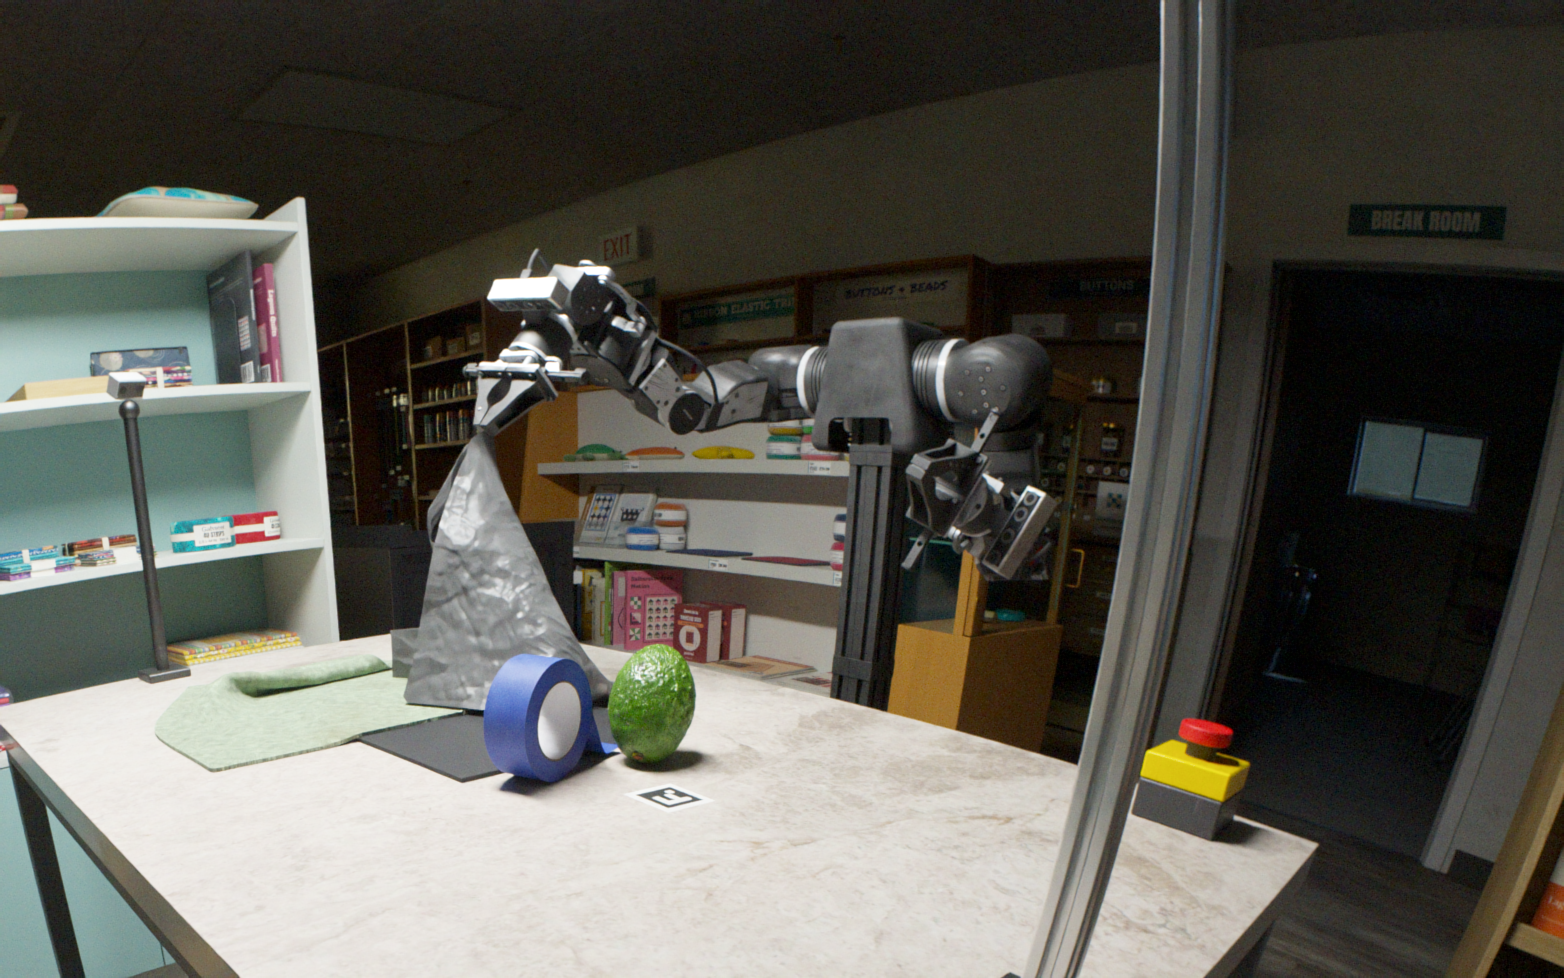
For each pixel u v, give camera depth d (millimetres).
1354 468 4795
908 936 452
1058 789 650
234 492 1944
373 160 3790
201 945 512
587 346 875
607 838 593
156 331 1699
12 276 1512
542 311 824
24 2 2017
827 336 3361
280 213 1495
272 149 3550
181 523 1690
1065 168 2437
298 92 2933
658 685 687
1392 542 4705
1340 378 4573
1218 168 180
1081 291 2568
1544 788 972
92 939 1890
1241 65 1760
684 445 2575
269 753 810
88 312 1616
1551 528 1594
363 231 5050
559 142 3576
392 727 851
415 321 5376
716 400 984
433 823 635
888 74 2536
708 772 706
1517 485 3774
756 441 2353
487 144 3615
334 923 508
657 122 3276
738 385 989
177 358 1696
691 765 724
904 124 2856
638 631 2774
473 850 587
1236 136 1898
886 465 956
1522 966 1086
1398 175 1551
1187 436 225
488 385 875
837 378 937
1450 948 1781
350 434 6417
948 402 850
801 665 2489
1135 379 2549
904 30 2185
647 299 4414
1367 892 2108
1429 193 1501
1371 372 4360
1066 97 2292
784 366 1001
